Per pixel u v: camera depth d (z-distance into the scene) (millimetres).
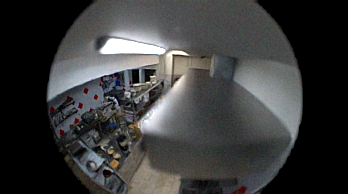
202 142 408
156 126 474
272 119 511
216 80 1610
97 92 3348
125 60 2249
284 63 432
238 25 235
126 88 5504
